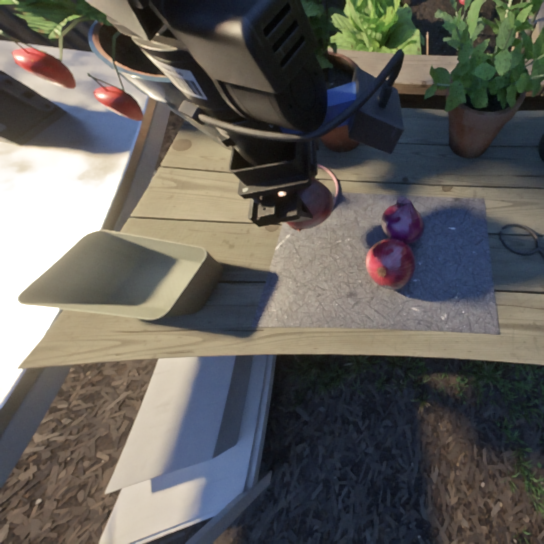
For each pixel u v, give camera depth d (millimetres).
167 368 844
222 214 447
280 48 162
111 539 794
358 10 700
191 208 450
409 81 603
